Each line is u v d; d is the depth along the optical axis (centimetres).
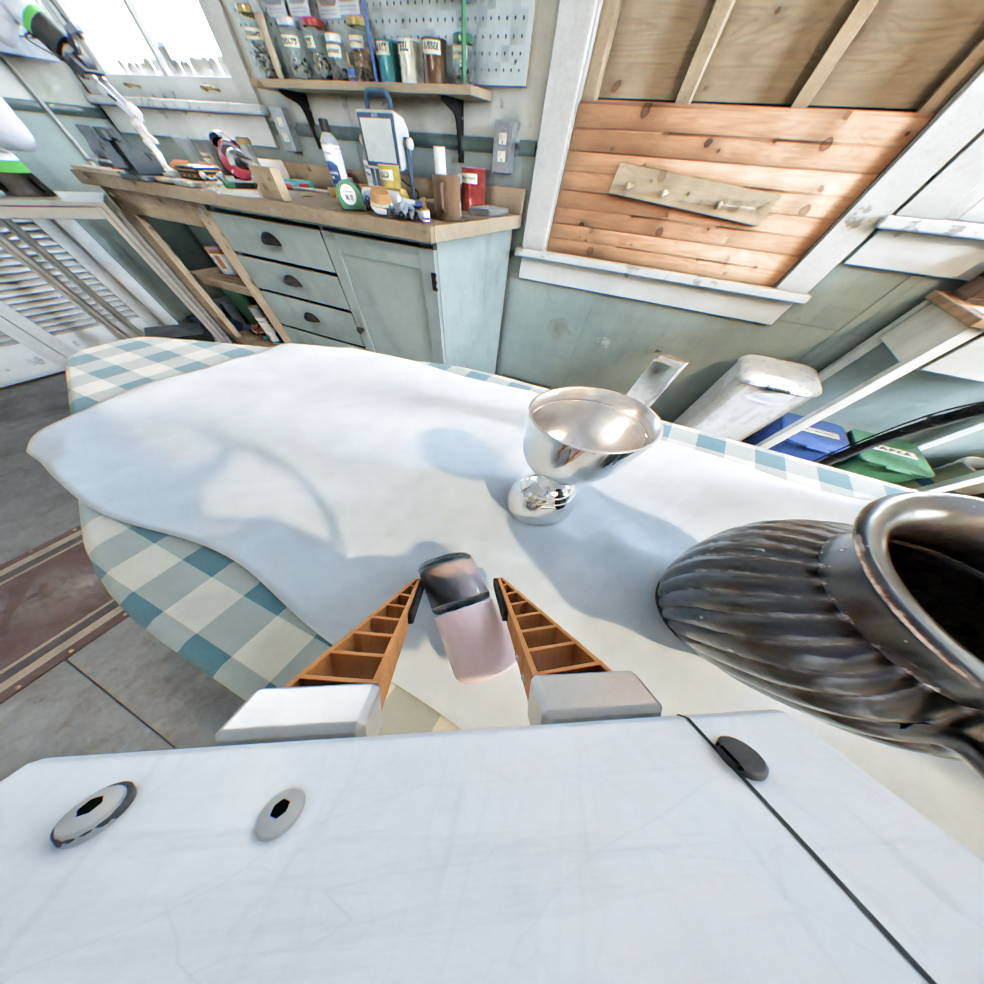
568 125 79.4
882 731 6.6
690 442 23.0
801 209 76.1
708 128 71.6
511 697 11.2
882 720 6.4
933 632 5.1
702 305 101.2
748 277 91.3
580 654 7.8
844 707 6.8
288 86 90.4
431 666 11.7
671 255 94.5
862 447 70.4
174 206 106.5
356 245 89.5
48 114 123.7
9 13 88.4
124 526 15.2
